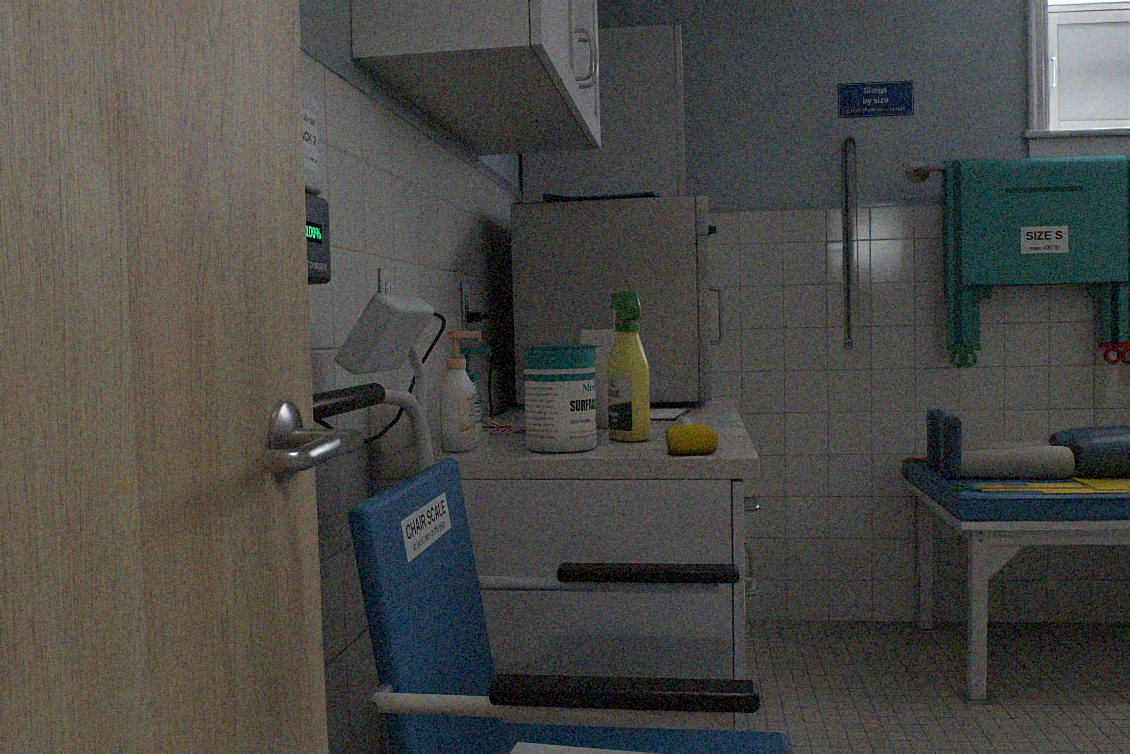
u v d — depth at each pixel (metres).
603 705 0.941
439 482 1.307
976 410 3.333
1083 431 2.959
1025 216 3.175
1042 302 3.280
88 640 0.516
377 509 1.059
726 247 3.425
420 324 1.388
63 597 0.495
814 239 3.380
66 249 0.504
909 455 3.375
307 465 0.667
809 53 3.353
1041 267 3.178
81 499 0.513
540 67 1.620
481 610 1.409
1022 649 3.077
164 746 0.591
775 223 3.396
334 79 1.439
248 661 0.716
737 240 3.418
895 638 3.234
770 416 3.437
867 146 3.343
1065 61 3.336
